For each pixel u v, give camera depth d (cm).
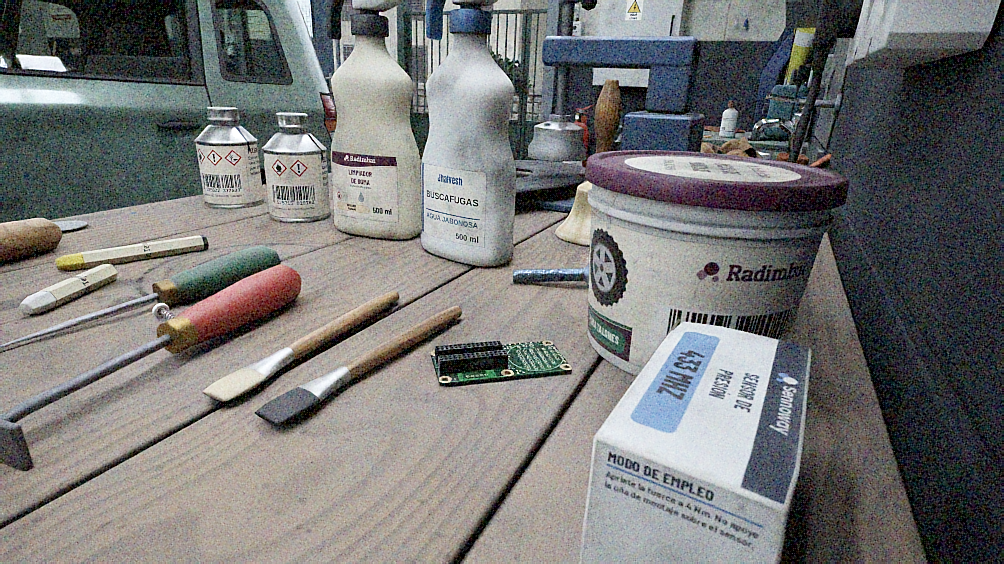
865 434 25.3
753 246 24.7
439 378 27.9
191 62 191.1
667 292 26.5
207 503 19.6
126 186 174.8
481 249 44.9
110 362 25.5
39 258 43.4
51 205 157.4
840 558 18.4
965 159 28.9
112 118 167.2
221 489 20.3
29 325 32.3
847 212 65.1
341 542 18.2
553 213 66.6
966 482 21.4
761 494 12.8
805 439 24.7
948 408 24.6
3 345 29.2
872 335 40.4
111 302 36.0
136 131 174.5
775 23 274.1
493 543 18.4
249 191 62.6
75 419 23.9
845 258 59.0
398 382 27.9
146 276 40.7
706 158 33.6
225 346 30.8
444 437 23.8
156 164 182.1
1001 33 27.8
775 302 26.4
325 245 50.3
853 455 23.7
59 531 18.1
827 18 47.0
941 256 29.3
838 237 67.2
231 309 31.1
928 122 37.8
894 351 34.1
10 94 145.0
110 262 42.6
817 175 28.4
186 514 19.0
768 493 12.9
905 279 35.0
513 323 35.4
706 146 124.5
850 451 24.0
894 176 44.5
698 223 24.6
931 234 31.8
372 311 34.7
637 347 28.6
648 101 63.7
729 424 15.3
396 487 20.7
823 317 38.5
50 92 152.9
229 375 26.4
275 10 226.2
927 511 24.1
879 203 48.0
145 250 44.0
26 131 149.1
